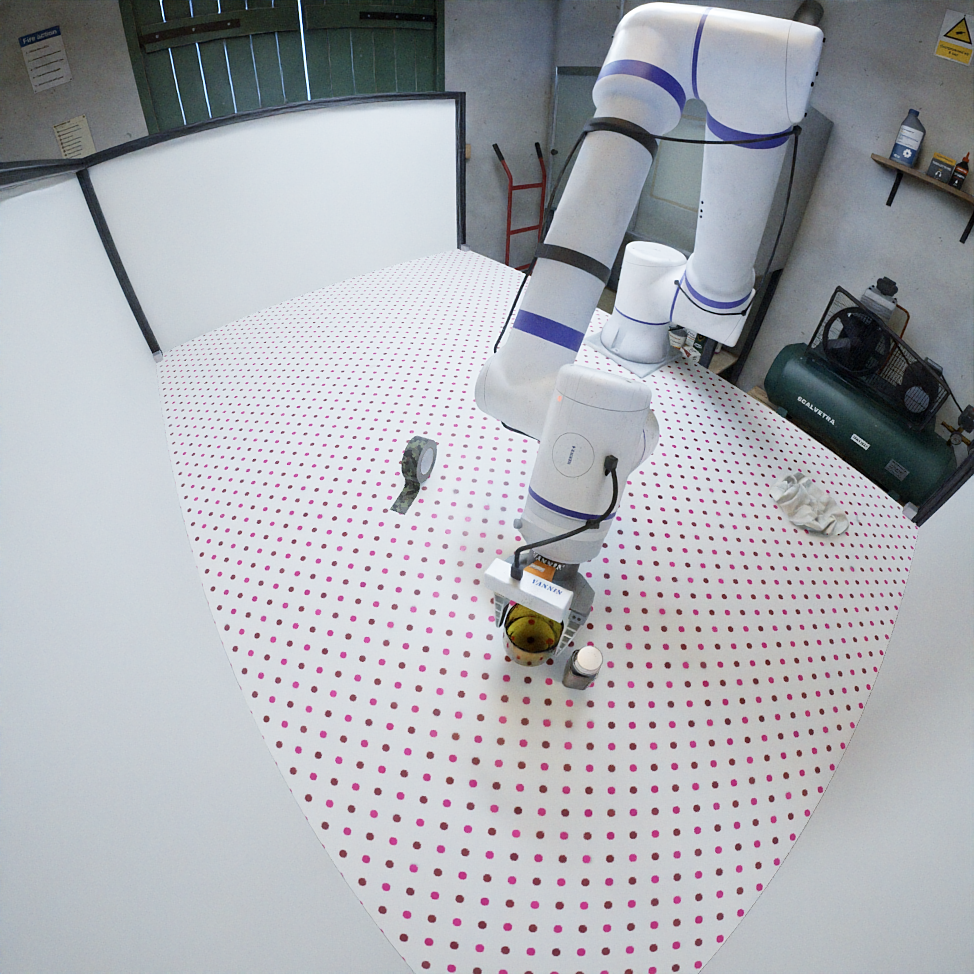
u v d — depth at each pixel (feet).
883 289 3.967
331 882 1.064
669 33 1.126
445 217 5.028
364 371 3.352
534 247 10.034
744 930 0.952
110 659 0.812
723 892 1.111
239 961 0.457
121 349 2.327
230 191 3.186
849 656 1.783
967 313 3.602
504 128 7.252
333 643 1.862
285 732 1.551
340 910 0.952
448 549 2.255
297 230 3.929
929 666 1.289
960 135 2.580
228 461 2.635
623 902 1.131
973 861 0.460
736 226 1.927
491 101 6.654
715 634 1.930
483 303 4.238
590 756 1.556
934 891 0.493
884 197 3.845
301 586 2.054
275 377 3.306
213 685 1.388
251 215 3.488
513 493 2.530
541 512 1.394
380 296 4.356
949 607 1.418
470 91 6.279
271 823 1.047
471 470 2.644
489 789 1.461
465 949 1.012
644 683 1.775
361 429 2.873
